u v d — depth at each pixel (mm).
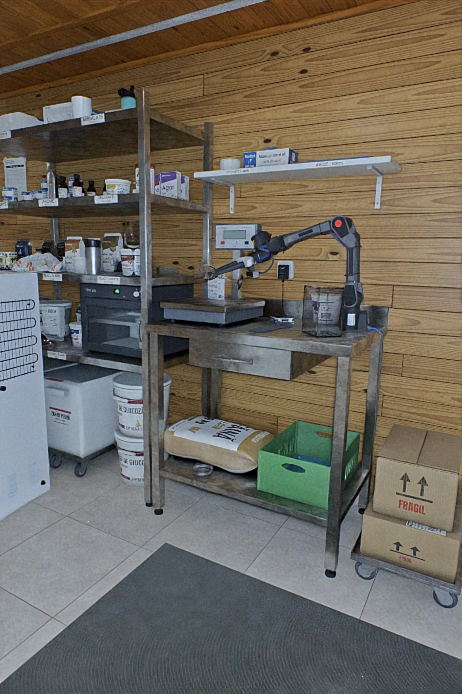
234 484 1866
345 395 1515
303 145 2005
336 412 1540
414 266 1860
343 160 1722
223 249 2106
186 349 2341
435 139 1753
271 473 1779
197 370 2477
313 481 1695
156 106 2344
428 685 1232
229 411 2416
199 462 2060
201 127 2236
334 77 1898
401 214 1854
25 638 1366
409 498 1514
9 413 1954
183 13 1892
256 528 1945
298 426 2126
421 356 1903
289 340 1556
